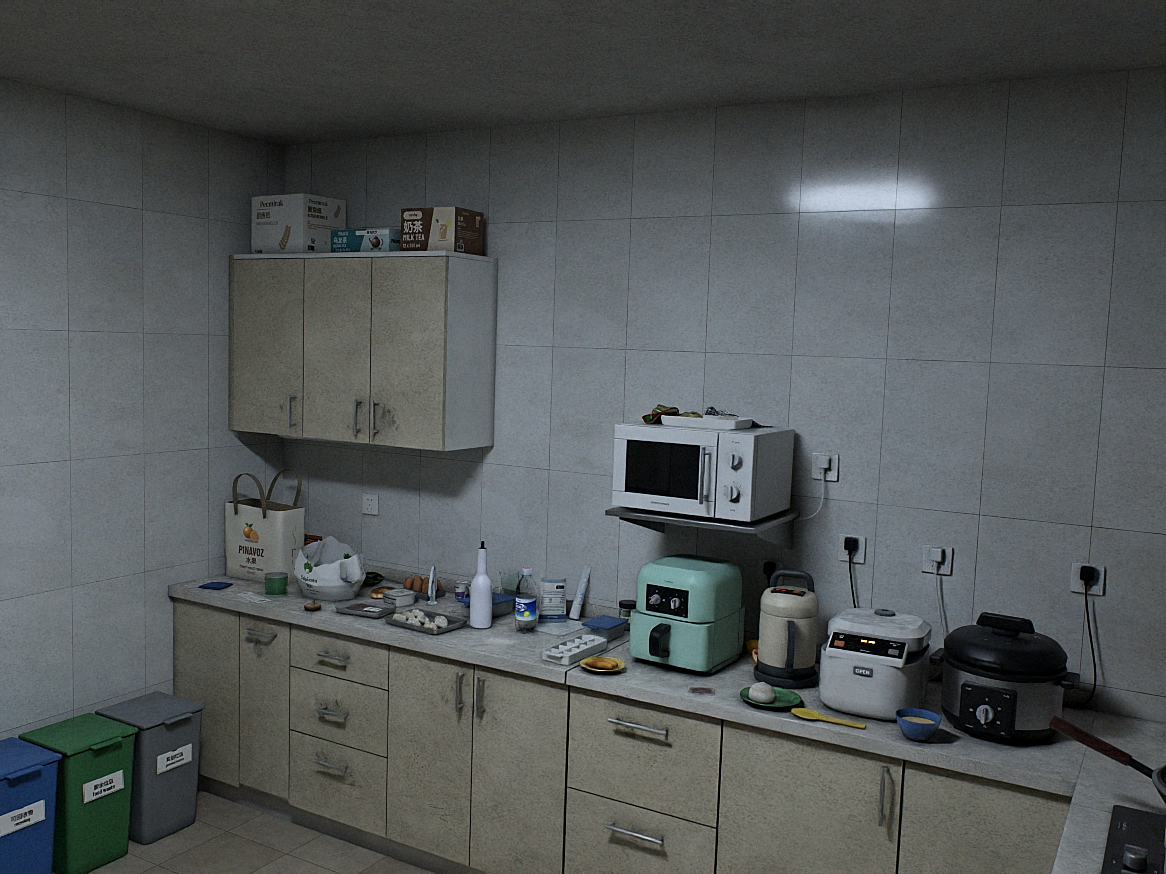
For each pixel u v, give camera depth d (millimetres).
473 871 3501
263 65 3097
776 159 3350
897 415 3211
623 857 3135
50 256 3552
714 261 3479
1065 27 2492
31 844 3315
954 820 2639
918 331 3163
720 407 3502
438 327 3672
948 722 2838
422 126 3914
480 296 3828
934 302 3135
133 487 3903
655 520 3202
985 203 3045
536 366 3857
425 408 3724
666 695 3000
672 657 3180
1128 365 2887
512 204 3864
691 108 3470
